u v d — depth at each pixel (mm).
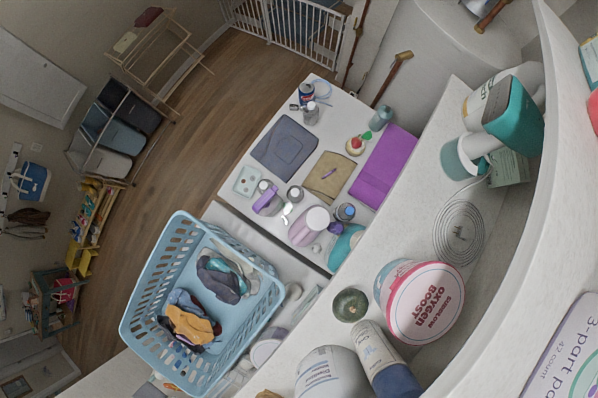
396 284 317
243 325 806
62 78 754
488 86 344
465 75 537
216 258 784
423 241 446
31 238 986
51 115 828
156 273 1833
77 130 1180
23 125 646
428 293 307
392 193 453
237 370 838
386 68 808
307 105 781
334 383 297
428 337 302
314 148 882
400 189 454
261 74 1957
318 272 894
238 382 833
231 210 944
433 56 553
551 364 57
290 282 868
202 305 855
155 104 1913
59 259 1500
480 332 88
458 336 356
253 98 1939
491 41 437
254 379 425
